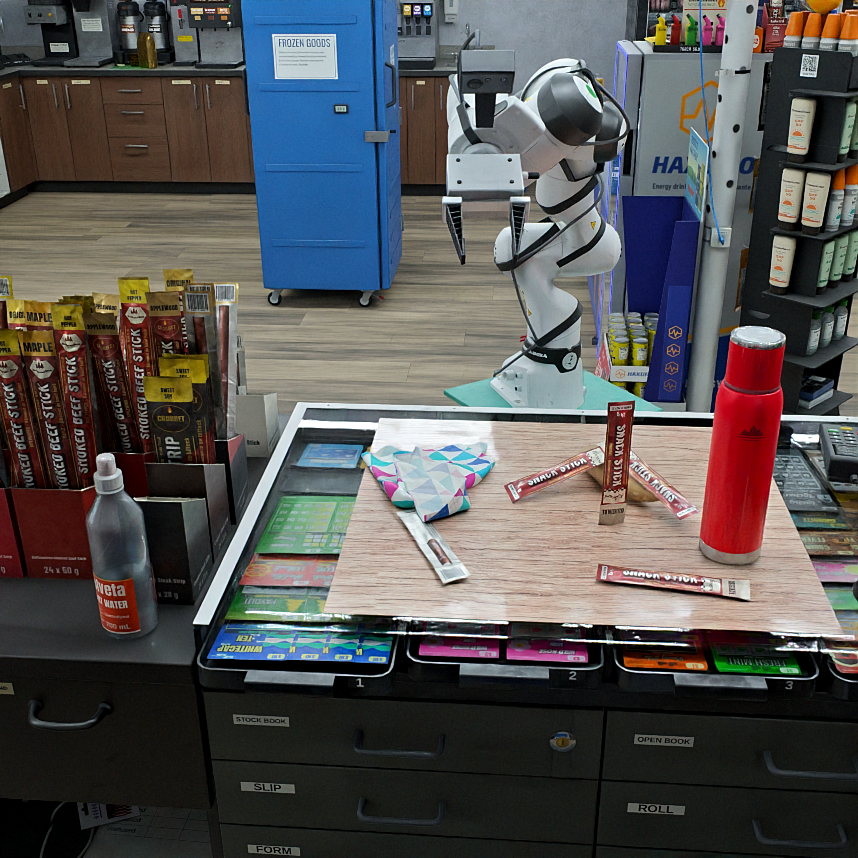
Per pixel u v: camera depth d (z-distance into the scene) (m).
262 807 1.459
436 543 1.483
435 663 1.305
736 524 1.417
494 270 6.082
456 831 1.449
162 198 7.788
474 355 4.879
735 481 1.391
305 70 4.961
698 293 3.476
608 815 1.413
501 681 1.284
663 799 1.393
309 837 1.477
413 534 1.516
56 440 1.426
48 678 1.373
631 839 1.429
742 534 1.423
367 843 1.473
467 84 1.285
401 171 7.655
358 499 1.625
